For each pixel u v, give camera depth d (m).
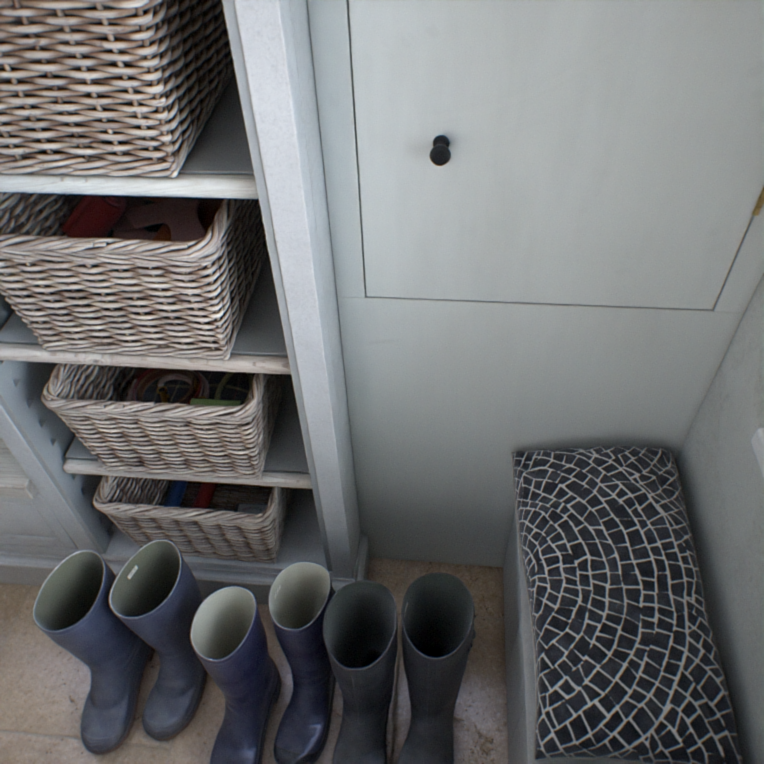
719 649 1.063
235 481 1.326
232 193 0.851
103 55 0.723
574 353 1.125
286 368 1.077
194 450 1.231
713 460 1.121
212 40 0.943
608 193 0.909
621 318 1.061
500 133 0.864
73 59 0.732
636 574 1.057
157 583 1.394
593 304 1.048
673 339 1.081
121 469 1.321
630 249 0.969
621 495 1.144
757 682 0.936
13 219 1.037
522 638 1.099
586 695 0.942
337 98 0.851
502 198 0.931
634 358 1.119
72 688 1.502
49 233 1.116
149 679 1.510
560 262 0.997
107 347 1.082
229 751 1.345
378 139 0.886
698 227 0.933
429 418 1.283
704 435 1.164
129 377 1.411
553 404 1.220
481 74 0.813
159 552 1.340
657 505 1.130
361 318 1.116
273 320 1.146
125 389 1.395
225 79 1.005
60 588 1.303
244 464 1.259
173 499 1.590
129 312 1.012
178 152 0.853
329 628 1.190
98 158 0.845
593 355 1.124
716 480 1.105
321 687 1.371
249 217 1.103
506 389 1.204
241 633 1.351
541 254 0.991
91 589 1.387
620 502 1.137
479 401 1.234
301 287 0.917
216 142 0.912
